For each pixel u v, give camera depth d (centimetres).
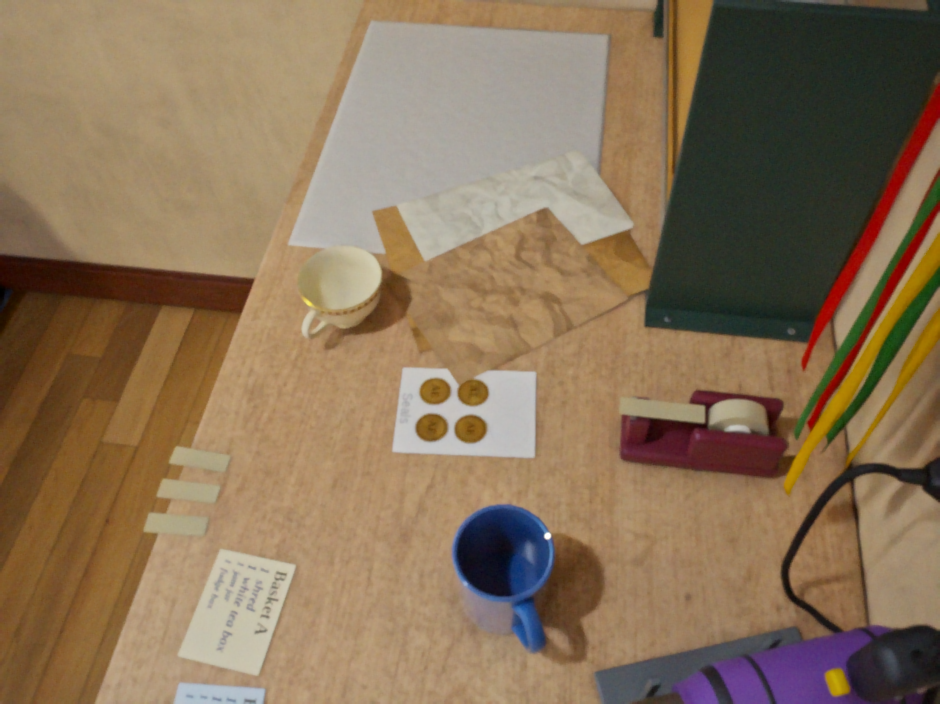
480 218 99.9
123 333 206.1
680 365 87.0
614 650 70.5
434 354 89.0
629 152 106.1
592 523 77.2
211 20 140.0
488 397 85.4
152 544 173.4
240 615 73.2
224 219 181.7
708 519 77.0
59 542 174.3
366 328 91.3
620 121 109.6
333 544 76.9
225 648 71.6
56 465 185.1
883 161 70.4
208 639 72.1
